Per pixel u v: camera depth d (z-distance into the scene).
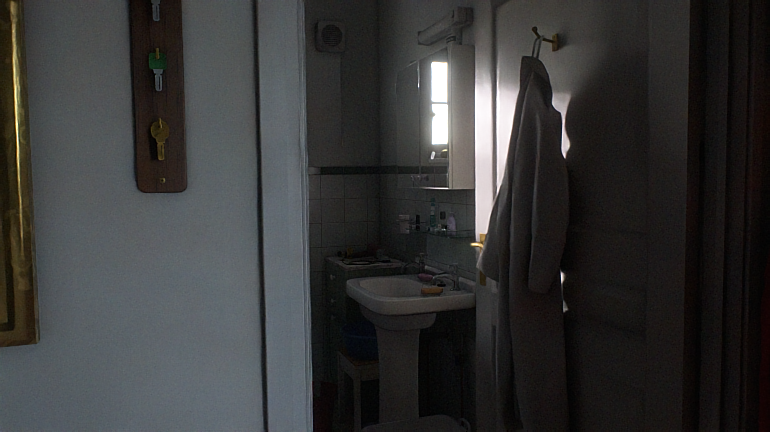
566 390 1.691
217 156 0.865
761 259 1.243
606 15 1.542
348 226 3.637
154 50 0.818
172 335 0.857
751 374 1.255
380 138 3.668
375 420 3.136
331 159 3.585
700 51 1.317
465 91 2.414
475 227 2.414
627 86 1.482
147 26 0.813
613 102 1.529
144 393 0.847
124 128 0.820
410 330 2.582
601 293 1.595
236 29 0.864
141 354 0.843
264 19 0.862
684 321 1.343
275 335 0.893
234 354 0.889
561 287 1.678
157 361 0.851
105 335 0.826
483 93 2.121
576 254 1.679
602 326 1.593
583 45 1.628
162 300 0.849
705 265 1.333
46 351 0.801
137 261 0.835
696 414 1.451
